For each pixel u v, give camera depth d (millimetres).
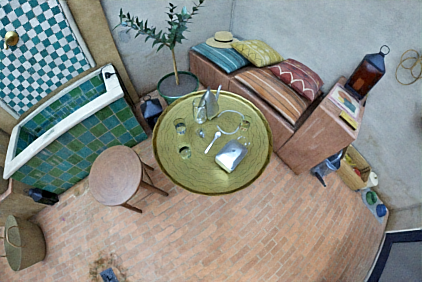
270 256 684
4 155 433
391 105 561
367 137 810
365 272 484
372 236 640
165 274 608
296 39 958
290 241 730
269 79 954
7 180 408
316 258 639
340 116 542
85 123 653
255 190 935
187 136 693
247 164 624
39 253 430
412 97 412
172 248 708
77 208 755
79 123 623
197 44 1358
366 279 437
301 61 1038
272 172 1009
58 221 662
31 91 544
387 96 568
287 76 849
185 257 682
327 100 612
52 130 540
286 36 1013
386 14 344
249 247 724
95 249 623
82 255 575
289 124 863
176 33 673
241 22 1283
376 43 488
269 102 894
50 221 642
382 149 714
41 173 566
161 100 1370
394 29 351
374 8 383
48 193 737
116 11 690
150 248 693
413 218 428
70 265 506
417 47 279
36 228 533
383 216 709
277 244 726
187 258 679
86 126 669
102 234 692
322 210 830
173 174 587
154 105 954
